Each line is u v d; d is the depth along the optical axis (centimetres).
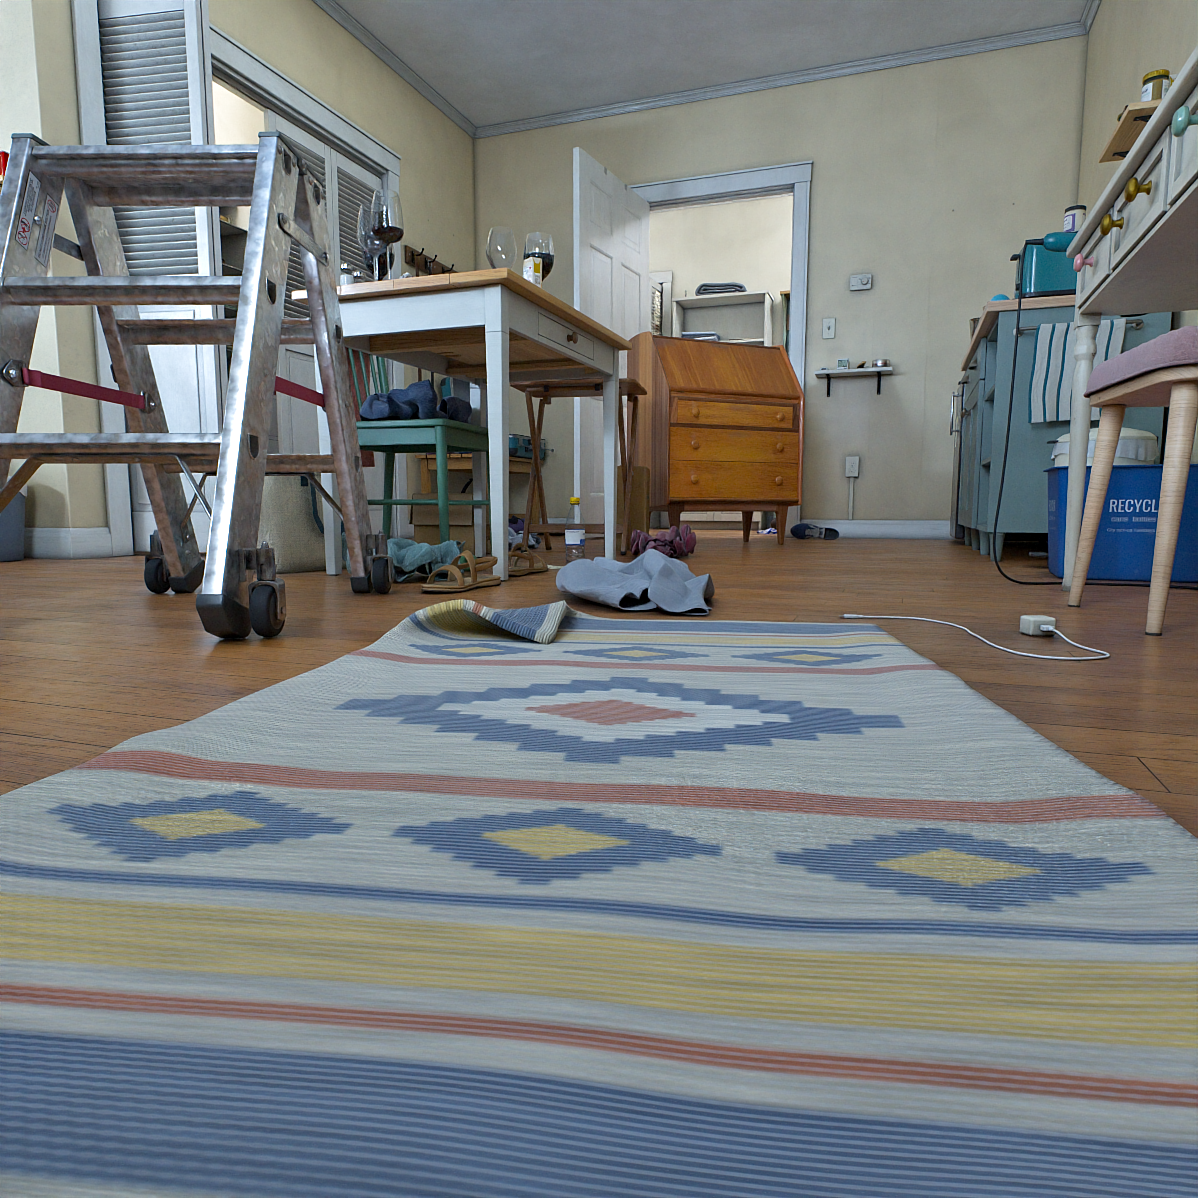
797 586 193.9
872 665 92.6
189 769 54.9
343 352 160.9
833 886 39.1
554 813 48.4
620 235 473.5
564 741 63.3
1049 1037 28.0
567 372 282.6
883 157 460.3
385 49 442.8
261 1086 25.3
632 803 50.0
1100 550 210.0
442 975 31.7
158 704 78.1
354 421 167.8
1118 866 40.6
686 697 78.0
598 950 33.5
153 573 174.0
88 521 296.7
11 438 117.4
